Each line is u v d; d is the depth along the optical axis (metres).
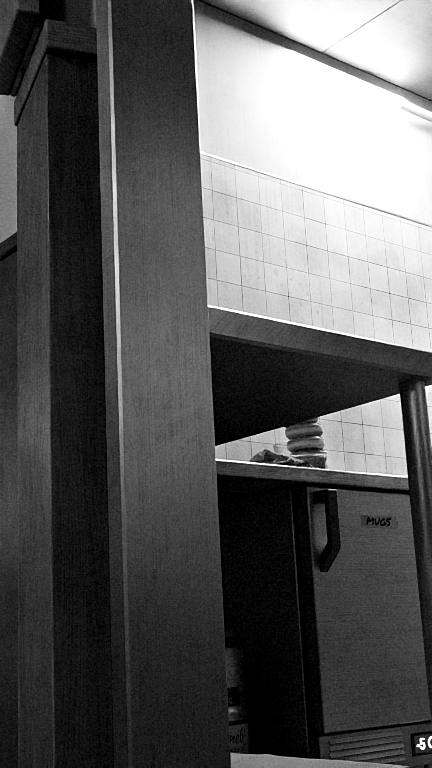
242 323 1.263
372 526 2.553
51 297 1.103
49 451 1.064
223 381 1.441
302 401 1.585
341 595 2.436
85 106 1.174
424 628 1.412
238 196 3.348
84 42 1.180
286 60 3.655
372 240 3.727
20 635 1.161
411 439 1.468
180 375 1.113
